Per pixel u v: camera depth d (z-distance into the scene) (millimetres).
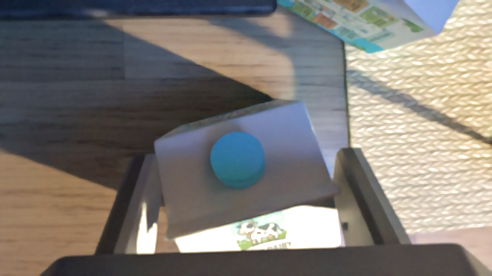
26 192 253
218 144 155
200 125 188
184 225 149
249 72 248
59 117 249
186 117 250
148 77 248
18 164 251
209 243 162
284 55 248
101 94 248
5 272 258
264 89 250
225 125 168
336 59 249
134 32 245
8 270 257
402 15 161
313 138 161
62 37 244
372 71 245
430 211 254
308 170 156
